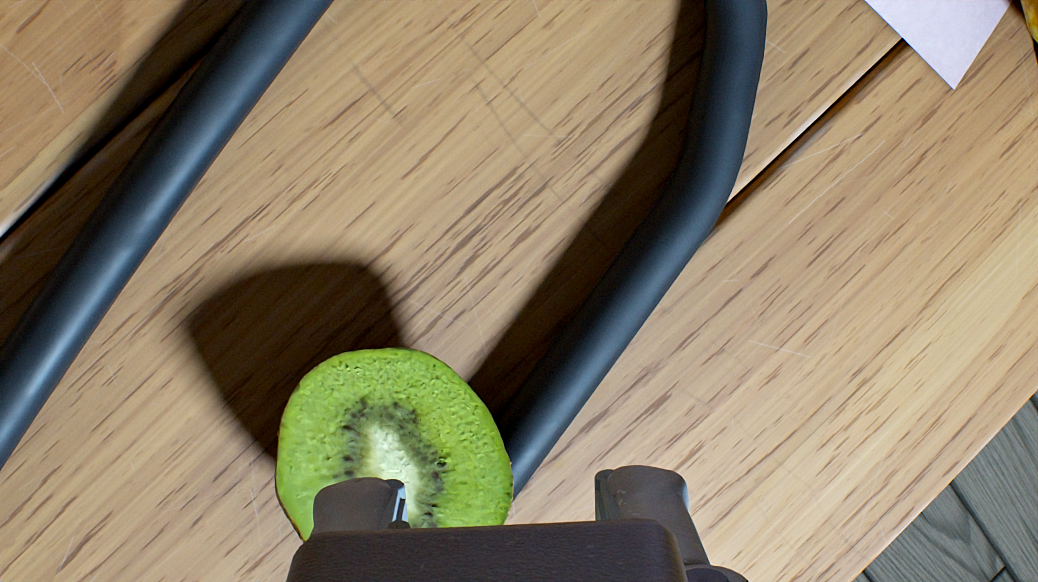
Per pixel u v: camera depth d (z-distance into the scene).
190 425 0.318
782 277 0.355
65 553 0.314
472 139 0.324
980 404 0.383
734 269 0.350
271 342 0.319
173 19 0.298
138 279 0.308
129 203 0.289
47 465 0.309
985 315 0.377
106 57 0.296
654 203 0.336
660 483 0.189
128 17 0.295
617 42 0.330
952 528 1.441
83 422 0.310
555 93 0.328
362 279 0.323
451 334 0.332
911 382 0.374
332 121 0.313
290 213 0.315
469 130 0.323
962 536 1.448
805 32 0.343
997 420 0.386
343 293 0.322
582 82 0.329
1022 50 0.364
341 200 0.318
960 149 0.364
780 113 0.346
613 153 0.335
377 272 0.324
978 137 0.365
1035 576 1.495
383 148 0.318
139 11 0.296
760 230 0.350
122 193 0.290
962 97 0.361
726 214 0.348
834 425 0.369
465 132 0.323
